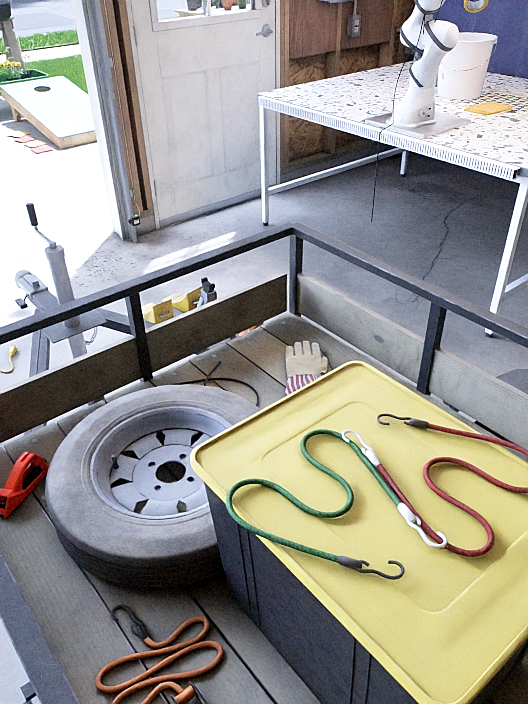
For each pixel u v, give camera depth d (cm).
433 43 237.1
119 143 306.8
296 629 90.2
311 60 381.4
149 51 303.0
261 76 352.6
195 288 296.6
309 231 172.6
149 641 104.8
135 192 333.7
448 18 352.6
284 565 82.1
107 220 366.7
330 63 386.6
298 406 101.6
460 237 337.9
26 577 117.0
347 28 376.7
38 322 136.5
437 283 296.1
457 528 80.9
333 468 90.2
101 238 345.9
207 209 371.1
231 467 90.7
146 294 292.8
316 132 412.0
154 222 350.5
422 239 336.7
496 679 86.5
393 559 77.2
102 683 100.4
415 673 65.4
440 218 359.6
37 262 322.8
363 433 96.2
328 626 79.0
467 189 396.8
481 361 243.6
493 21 332.7
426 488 86.7
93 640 106.5
